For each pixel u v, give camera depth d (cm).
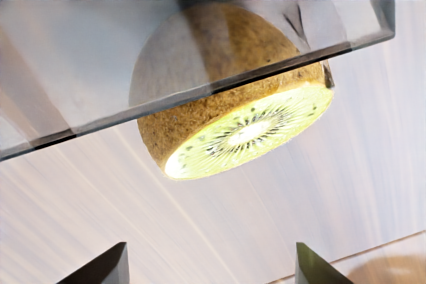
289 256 50.8
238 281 52.0
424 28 34.6
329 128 39.4
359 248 52.5
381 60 35.8
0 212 38.3
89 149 35.9
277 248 49.3
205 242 46.2
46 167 36.2
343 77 36.1
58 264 44.1
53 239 41.7
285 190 43.5
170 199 41.3
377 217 49.3
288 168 41.6
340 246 51.5
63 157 35.9
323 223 48.0
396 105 39.2
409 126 41.2
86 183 38.1
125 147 36.4
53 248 42.5
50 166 36.2
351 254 53.0
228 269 50.1
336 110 38.2
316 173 42.8
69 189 38.2
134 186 39.4
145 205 41.1
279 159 40.6
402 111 39.8
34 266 43.6
